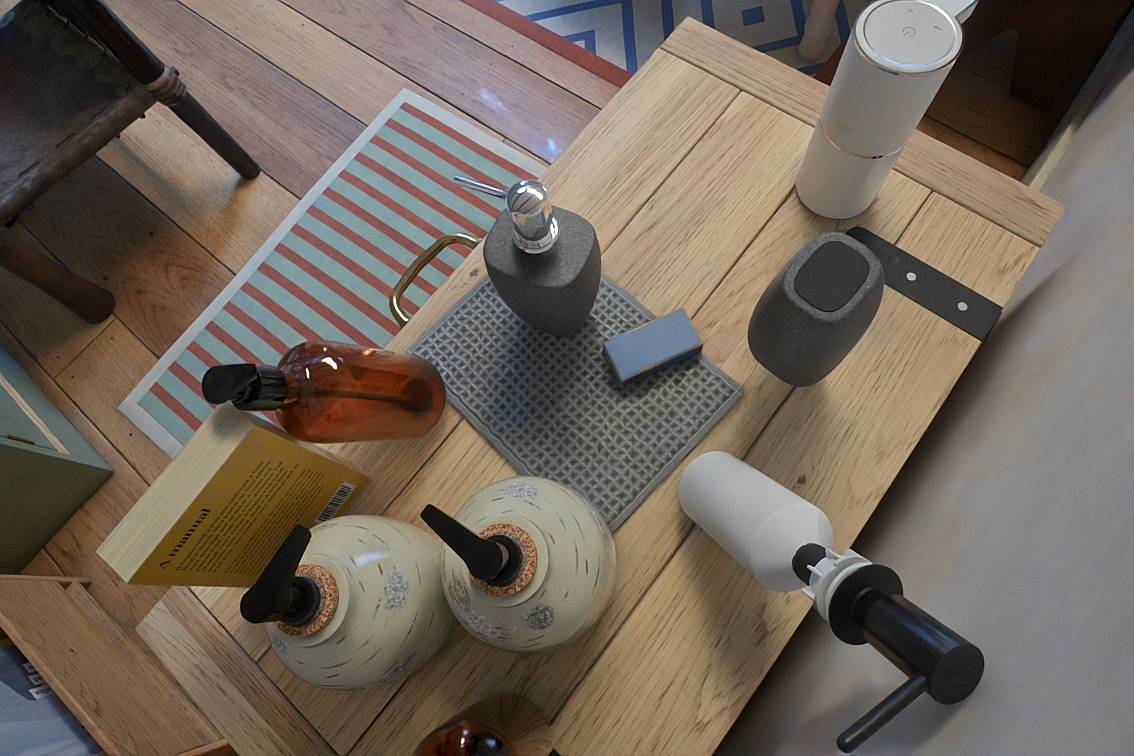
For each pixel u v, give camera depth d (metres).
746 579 0.481
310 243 1.203
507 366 0.557
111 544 0.359
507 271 0.453
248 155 1.245
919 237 0.560
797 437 0.513
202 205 1.271
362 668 0.381
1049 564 0.280
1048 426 0.378
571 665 0.474
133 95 1.024
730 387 0.529
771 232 0.577
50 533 1.057
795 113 0.618
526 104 1.266
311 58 1.375
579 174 0.620
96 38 1.051
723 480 0.434
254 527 0.430
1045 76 1.085
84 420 1.136
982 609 0.308
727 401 0.525
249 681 0.495
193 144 1.329
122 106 1.019
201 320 1.174
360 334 1.126
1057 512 0.303
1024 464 0.375
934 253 0.553
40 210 1.316
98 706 0.787
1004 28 1.069
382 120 1.285
